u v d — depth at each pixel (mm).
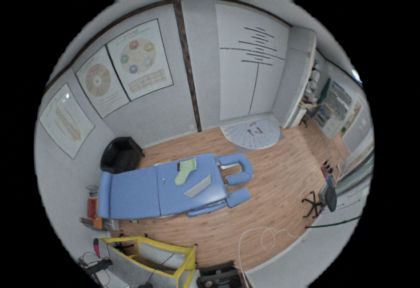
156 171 894
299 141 1696
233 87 1481
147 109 1396
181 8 324
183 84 1266
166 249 767
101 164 1100
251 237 926
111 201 703
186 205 698
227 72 1243
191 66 1048
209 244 950
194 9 374
